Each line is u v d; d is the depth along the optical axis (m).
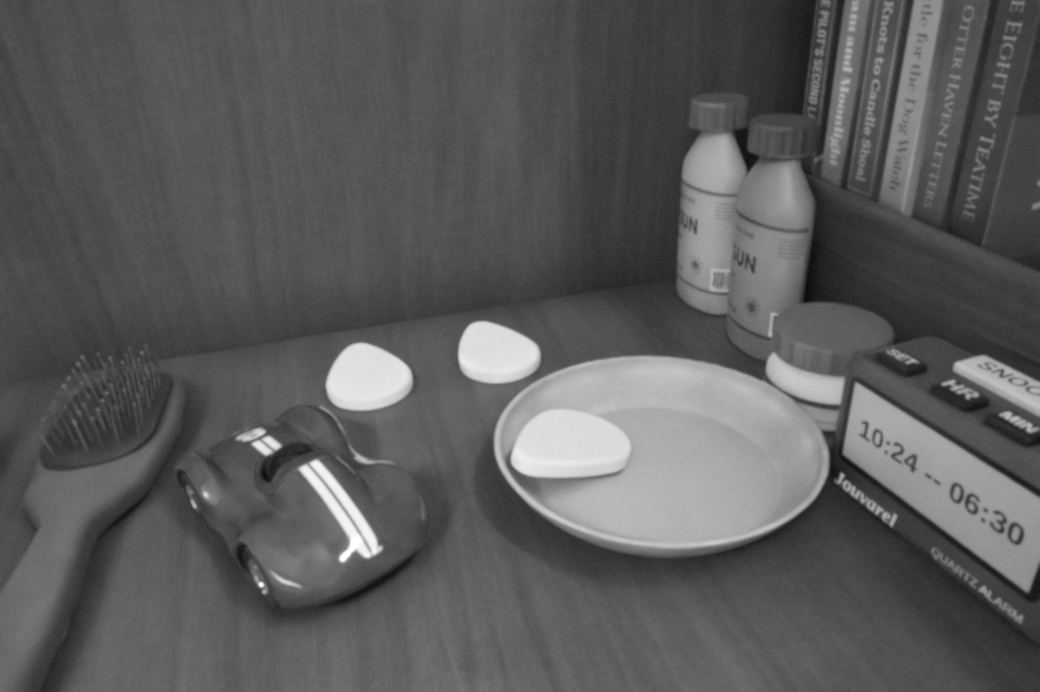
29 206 0.438
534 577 0.311
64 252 0.453
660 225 0.552
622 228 0.545
